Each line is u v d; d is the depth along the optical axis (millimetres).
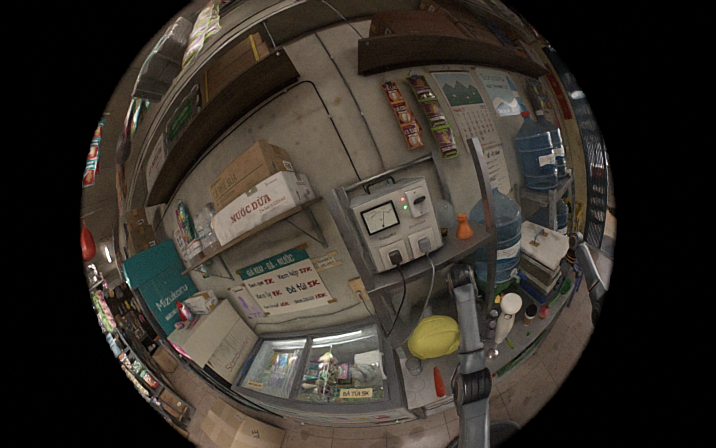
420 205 436
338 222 417
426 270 437
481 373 158
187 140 505
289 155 697
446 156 606
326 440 430
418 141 623
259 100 605
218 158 708
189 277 952
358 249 433
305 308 904
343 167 701
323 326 944
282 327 981
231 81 386
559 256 246
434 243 466
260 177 475
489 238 402
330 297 868
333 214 413
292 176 519
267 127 663
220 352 596
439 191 699
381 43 365
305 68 573
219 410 354
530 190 533
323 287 853
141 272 454
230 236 503
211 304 777
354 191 724
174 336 457
